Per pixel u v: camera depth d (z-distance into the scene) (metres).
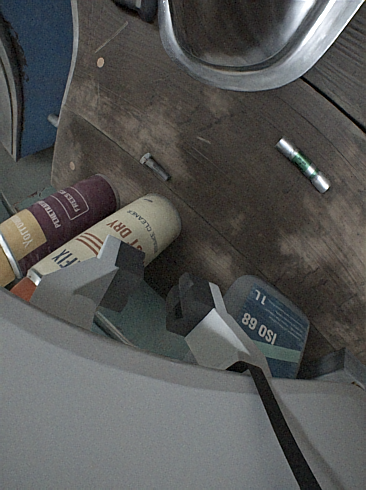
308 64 0.118
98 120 0.256
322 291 0.208
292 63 0.122
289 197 0.186
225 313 0.077
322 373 0.220
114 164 0.280
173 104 0.197
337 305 0.203
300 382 0.052
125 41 0.177
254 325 0.194
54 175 0.373
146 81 0.196
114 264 0.066
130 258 0.072
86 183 0.277
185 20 0.095
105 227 0.206
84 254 0.179
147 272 0.356
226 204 0.225
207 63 0.153
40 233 0.218
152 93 0.201
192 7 0.082
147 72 0.189
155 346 0.321
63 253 0.175
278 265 0.225
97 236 0.195
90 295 0.059
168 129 0.215
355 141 0.127
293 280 0.223
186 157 0.222
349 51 0.108
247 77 0.147
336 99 0.121
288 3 0.083
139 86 0.203
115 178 0.292
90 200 0.269
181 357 0.327
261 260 0.234
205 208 0.241
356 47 0.107
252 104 0.161
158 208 0.246
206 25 0.089
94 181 0.284
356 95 0.115
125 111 0.229
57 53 0.264
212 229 0.250
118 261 0.068
